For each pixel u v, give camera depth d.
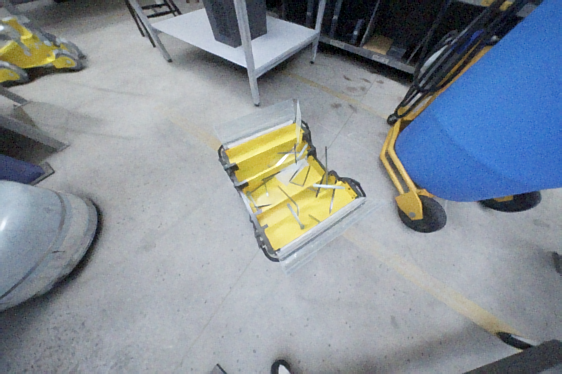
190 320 0.459
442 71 0.586
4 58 0.891
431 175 0.551
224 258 0.547
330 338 0.456
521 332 0.479
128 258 0.527
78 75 1.039
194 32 0.939
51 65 1.088
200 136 0.815
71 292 0.470
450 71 0.548
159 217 0.603
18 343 0.405
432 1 1.050
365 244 0.595
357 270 0.551
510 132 0.341
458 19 1.044
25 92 0.928
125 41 1.316
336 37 1.225
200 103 0.945
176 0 1.940
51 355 0.400
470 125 0.403
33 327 0.424
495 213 0.687
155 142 0.782
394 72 1.271
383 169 0.774
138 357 0.411
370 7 1.252
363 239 0.604
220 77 1.094
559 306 0.518
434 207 0.499
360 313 0.490
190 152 0.762
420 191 0.561
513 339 0.440
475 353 0.450
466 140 0.419
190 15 1.084
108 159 0.718
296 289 0.514
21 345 0.404
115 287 0.485
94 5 1.749
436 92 0.630
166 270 0.518
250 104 0.961
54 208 0.453
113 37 1.347
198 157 0.750
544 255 0.604
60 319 0.437
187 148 0.773
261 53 0.837
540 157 0.326
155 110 0.898
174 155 0.749
